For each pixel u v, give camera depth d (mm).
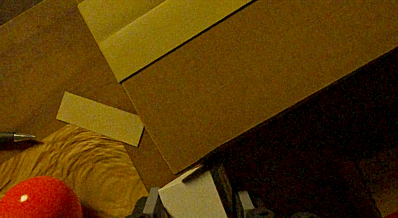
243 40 169
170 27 174
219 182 201
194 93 170
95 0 181
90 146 284
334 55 163
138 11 177
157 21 176
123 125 281
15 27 303
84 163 283
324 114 262
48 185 242
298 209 258
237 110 167
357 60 161
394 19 160
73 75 292
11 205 231
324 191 257
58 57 295
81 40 294
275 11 168
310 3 166
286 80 165
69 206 242
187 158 168
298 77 164
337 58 163
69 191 250
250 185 265
